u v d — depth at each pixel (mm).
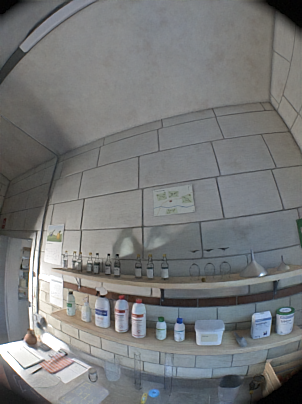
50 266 1303
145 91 1170
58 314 879
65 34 599
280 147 863
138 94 1199
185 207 1014
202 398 356
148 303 880
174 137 1257
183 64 919
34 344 836
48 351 805
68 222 1392
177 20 581
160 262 953
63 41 651
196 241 914
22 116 1279
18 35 475
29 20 405
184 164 1131
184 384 539
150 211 1107
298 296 526
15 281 1764
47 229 1493
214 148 1079
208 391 435
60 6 383
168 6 480
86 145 1711
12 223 1915
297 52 380
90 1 369
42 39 570
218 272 798
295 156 793
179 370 617
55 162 1882
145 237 1054
